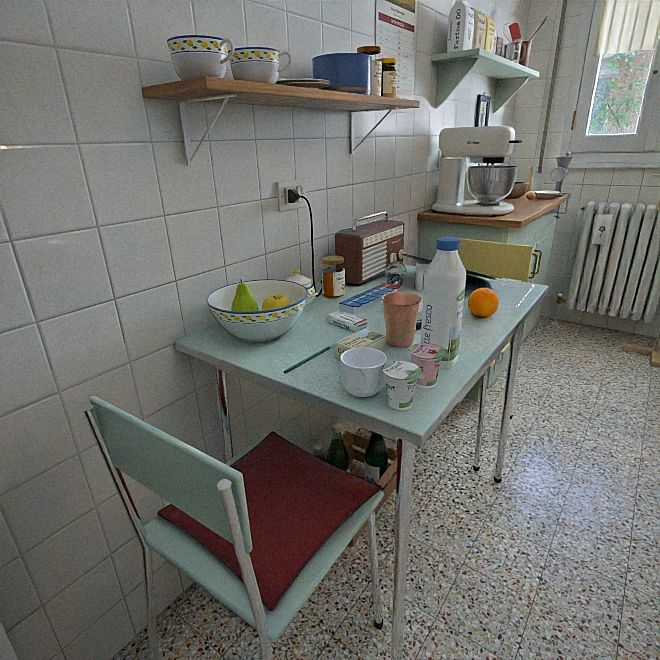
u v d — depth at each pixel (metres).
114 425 0.719
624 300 2.632
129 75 0.837
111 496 1.002
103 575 1.029
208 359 0.980
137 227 0.915
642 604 1.188
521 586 1.246
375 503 0.950
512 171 1.776
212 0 0.943
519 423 1.951
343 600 1.223
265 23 1.068
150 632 0.965
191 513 0.665
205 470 0.593
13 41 0.686
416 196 1.919
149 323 0.986
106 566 1.031
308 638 1.132
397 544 0.881
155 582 1.166
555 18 2.498
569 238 2.827
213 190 1.049
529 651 1.088
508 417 1.504
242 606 0.744
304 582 0.781
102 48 0.790
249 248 1.184
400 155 1.731
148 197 0.920
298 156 1.262
